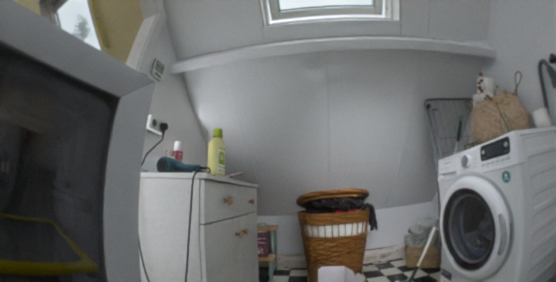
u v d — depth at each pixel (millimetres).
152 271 606
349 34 974
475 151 646
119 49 1085
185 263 601
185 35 1038
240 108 1297
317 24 964
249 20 979
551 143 361
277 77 1158
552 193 313
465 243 693
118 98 180
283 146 1445
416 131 1272
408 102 1157
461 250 666
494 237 440
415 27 888
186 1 921
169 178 698
